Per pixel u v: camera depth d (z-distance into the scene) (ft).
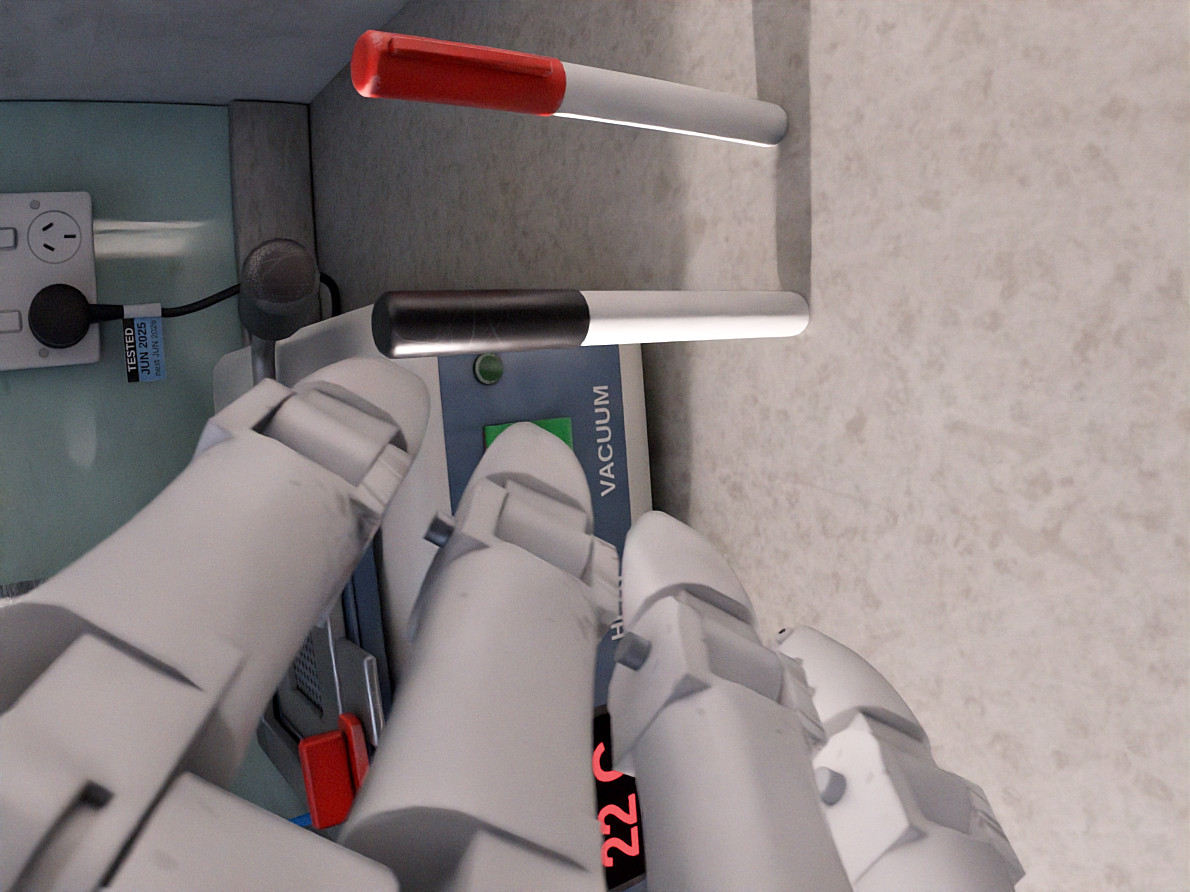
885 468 0.785
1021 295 0.652
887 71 0.722
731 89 0.879
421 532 0.847
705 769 0.185
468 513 0.223
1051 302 0.632
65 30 1.352
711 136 0.791
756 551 0.936
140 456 1.830
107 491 1.788
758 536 0.931
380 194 1.664
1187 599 0.566
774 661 0.245
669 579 0.274
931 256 0.716
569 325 0.663
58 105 1.671
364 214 1.744
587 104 0.685
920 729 0.263
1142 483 0.588
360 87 0.585
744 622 0.274
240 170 1.887
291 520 0.170
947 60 0.672
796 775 0.191
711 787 0.179
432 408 0.838
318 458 0.212
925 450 0.746
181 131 1.844
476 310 0.614
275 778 2.033
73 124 1.696
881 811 0.212
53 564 1.718
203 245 1.895
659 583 0.274
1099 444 0.614
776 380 0.883
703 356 0.969
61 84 1.595
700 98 0.750
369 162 1.696
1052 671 0.663
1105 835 0.628
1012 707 0.697
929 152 0.702
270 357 1.126
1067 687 0.653
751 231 0.885
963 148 0.674
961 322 0.701
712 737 0.194
